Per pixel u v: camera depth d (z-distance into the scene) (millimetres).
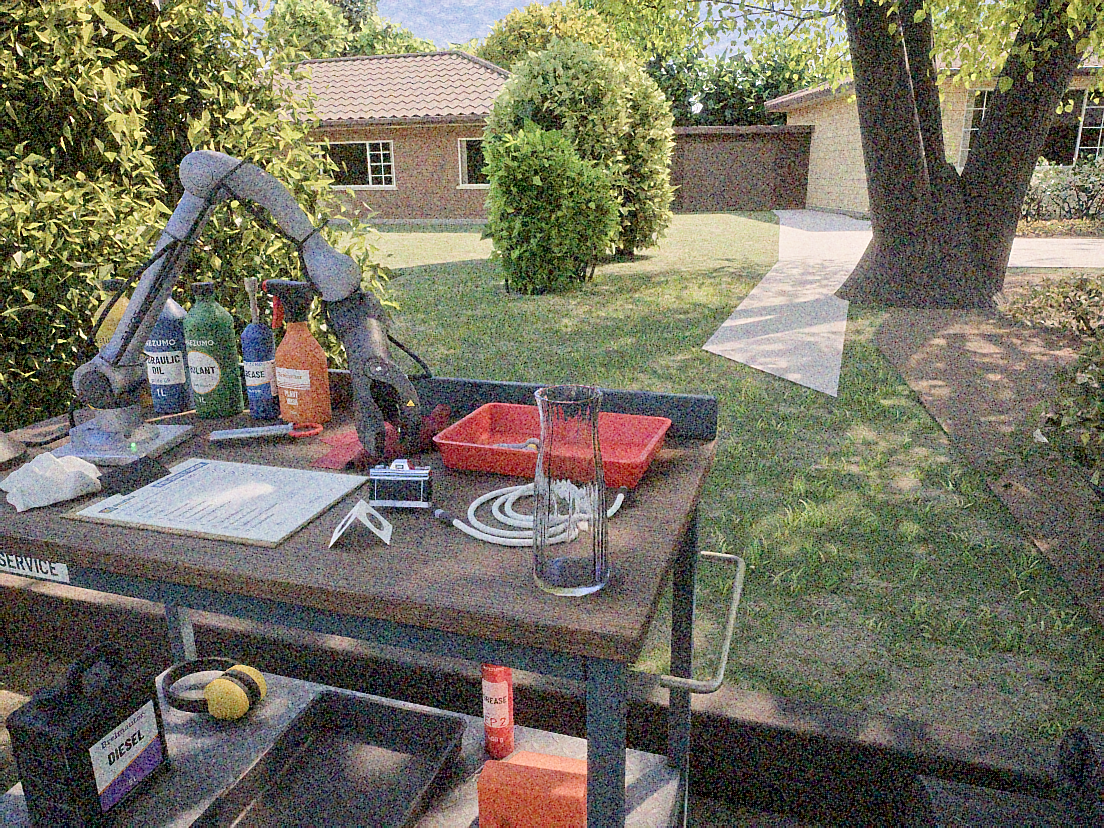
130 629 2093
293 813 1320
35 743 1241
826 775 1582
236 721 1550
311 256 1174
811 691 2024
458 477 1130
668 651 2197
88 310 2702
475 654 826
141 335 1206
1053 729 1856
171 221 1161
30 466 1061
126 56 3205
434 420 1302
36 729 1233
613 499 1046
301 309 1338
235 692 1531
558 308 7507
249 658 1983
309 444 1278
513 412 1314
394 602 813
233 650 1993
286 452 1243
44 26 2854
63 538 957
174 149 3396
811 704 1651
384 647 1890
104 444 1212
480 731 1511
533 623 767
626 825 1289
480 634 790
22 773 1274
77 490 1067
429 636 839
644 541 926
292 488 1084
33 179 2628
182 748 1479
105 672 1359
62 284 3163
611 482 1075
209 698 1531
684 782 1416
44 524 997
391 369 1116
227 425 1382
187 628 1734
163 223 2996
